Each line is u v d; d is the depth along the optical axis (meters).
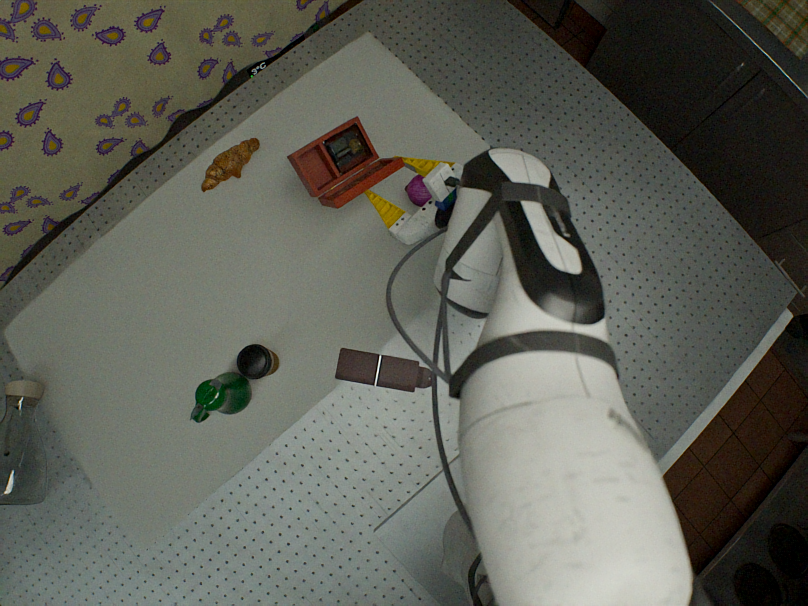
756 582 1.382
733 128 1.203
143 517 0.805
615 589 0.153
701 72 1.169
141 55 0.764
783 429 1.675
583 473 0.188
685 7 1.069
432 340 0.876
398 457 0.835
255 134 0.955
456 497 0.336
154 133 0.920
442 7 1.023
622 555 0.159
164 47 0.769
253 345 0.762
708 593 0.192
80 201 0.899
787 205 1.206
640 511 0.174
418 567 0.780
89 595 0.773
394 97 0.973
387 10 1.020
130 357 0.863
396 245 0.910
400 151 0.948
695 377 0.864
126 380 0.855
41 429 0.838
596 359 0.254
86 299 0.885
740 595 1.345
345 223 0.918
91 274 0.895
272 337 0.874
